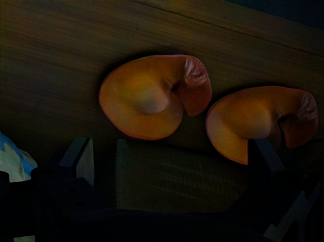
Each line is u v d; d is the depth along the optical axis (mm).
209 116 346
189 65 319
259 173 169
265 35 309
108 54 324
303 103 332
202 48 317
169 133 344
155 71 327
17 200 158
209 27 307
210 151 378
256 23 316
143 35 313
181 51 320
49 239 76
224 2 326
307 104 334
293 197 123
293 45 312
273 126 346
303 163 362
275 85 334
